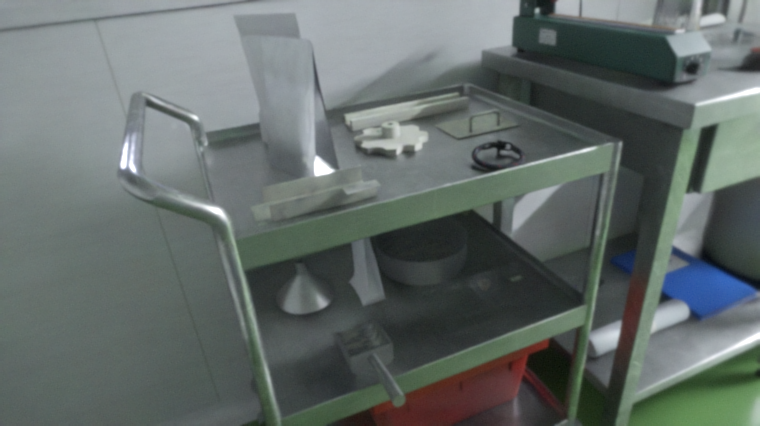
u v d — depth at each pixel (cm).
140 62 92.9
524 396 114.3
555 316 88.4
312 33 102.7
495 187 70.1
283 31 80.0
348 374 82.6
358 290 101.7
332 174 72.3
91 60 89.7
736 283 133.5
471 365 84.9
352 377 82.0
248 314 62.8
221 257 58.6
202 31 94.7
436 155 81.6
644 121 90.8
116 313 112.0
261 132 92.8
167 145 101.0
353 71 109.5
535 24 102.7
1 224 95.3
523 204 146.4
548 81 97.6
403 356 85.3
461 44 116.8
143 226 106.1
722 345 116.5
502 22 118.5
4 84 86.2
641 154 93.2
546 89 113.5
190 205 54.1
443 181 72.5
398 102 108.3
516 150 77.8
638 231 161.1
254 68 85.0
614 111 96.7
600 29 87.6
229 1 93.7
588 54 91.4
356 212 63.0
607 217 81.7
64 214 98.9
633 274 93.1
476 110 101.4
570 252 163.9
